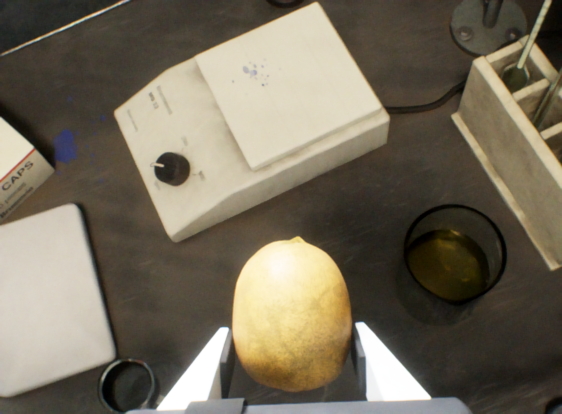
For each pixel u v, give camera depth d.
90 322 0.573
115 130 0.655
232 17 0.691
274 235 0.607
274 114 0.572
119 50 0.686
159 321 0.587
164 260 0.606
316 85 0.578
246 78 0.586
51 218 0.603
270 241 0.605
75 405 0.567
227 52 0.596
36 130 0.661
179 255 0.606
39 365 0.565
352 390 0.556
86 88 0.673
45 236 0.598
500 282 0.578
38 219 0.603
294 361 0.208
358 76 0.579
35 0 0.715
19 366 0.565
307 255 0.216
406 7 0.680
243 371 0.567
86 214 0.626
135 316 0.590
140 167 0.604
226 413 0.100
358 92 0.573
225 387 0.209
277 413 0.102
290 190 0.621
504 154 0.572
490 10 0.634
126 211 0.624
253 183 0.567
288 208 0.615
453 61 0.655
